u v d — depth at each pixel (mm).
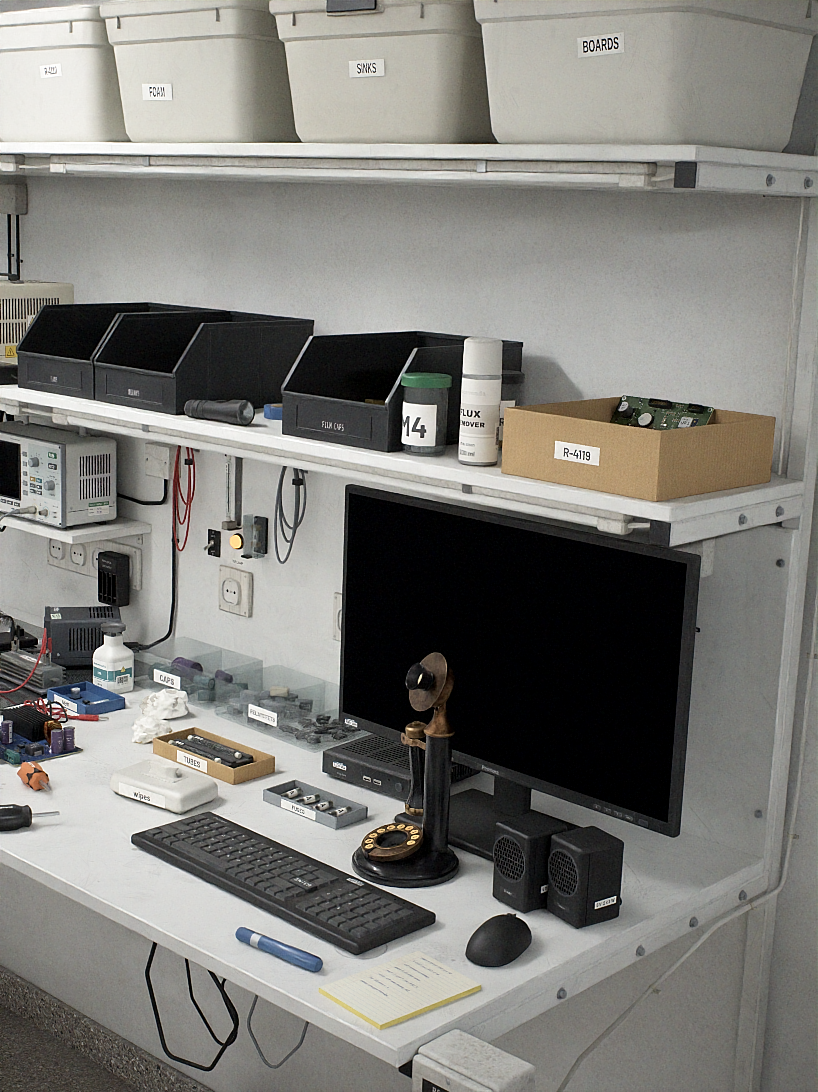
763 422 2044
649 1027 2452
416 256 2568
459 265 2510
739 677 2187
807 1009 2258
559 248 2376
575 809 2351
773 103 1967
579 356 2377
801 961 2255
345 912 1938
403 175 2118
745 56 1896
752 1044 2272
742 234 2168
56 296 3009
